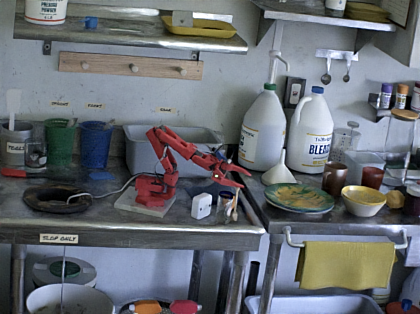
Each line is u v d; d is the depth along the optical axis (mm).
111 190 2724
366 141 3270
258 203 2726
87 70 2935
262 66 3078
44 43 2884
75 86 2962
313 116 2993
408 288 3341
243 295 3397
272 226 2604
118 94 3005
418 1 2785
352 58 3134
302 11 2839
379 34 3088
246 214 2661
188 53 3005
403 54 2886
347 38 3107
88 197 2609
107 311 2802
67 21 2770
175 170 2608
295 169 3053
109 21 2849
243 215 2670
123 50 2953
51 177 2744
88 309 2865
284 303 3214
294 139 3033
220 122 3120
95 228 2432
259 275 3379
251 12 2999
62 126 2923
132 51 2961
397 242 2838
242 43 2782
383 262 2656
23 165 2828
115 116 3031
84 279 2955
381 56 3160
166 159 2564
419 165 3242
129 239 2479
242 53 2783
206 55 3021
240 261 2603
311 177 3019
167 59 2981
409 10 2816
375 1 3079
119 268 3242
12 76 2903
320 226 2639
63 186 2663
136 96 3021
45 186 2644
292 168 3060
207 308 3384
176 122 3086
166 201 2653
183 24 2811
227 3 2970
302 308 3238
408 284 3348
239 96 3100
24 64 2897
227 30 2898
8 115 2947
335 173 2850
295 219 2639
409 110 3174
